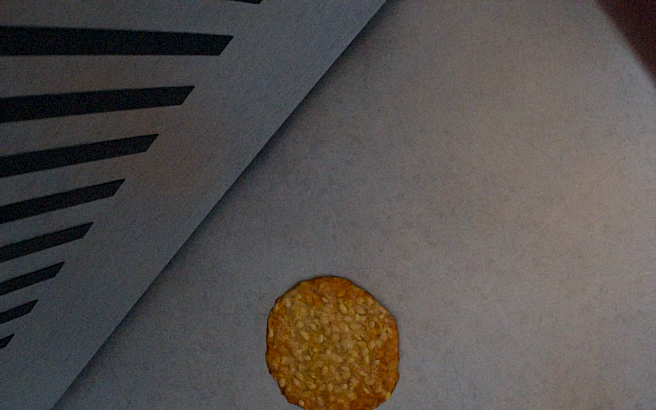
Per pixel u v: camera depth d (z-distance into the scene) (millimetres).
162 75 190
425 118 292
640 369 277
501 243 288
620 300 276
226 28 197
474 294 294
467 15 281
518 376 293
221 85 222
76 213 212
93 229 230
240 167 293
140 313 345
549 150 278
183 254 334
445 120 289
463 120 287
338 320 308
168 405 347
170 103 204
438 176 293
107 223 235
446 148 291
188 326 338
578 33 269
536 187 281
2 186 170
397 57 292
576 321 283
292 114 309
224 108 237
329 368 312
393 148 297
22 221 190
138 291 314
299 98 284
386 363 304
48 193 190
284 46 235
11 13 128
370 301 304
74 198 203
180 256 334
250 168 318
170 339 342
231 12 192
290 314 314
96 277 263
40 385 307
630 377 279
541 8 272
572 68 272
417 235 299
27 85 148
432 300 300
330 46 266
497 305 292
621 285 276
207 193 287
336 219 309
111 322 318
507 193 285
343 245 309
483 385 298
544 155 279
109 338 353
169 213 272
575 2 268
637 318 275
